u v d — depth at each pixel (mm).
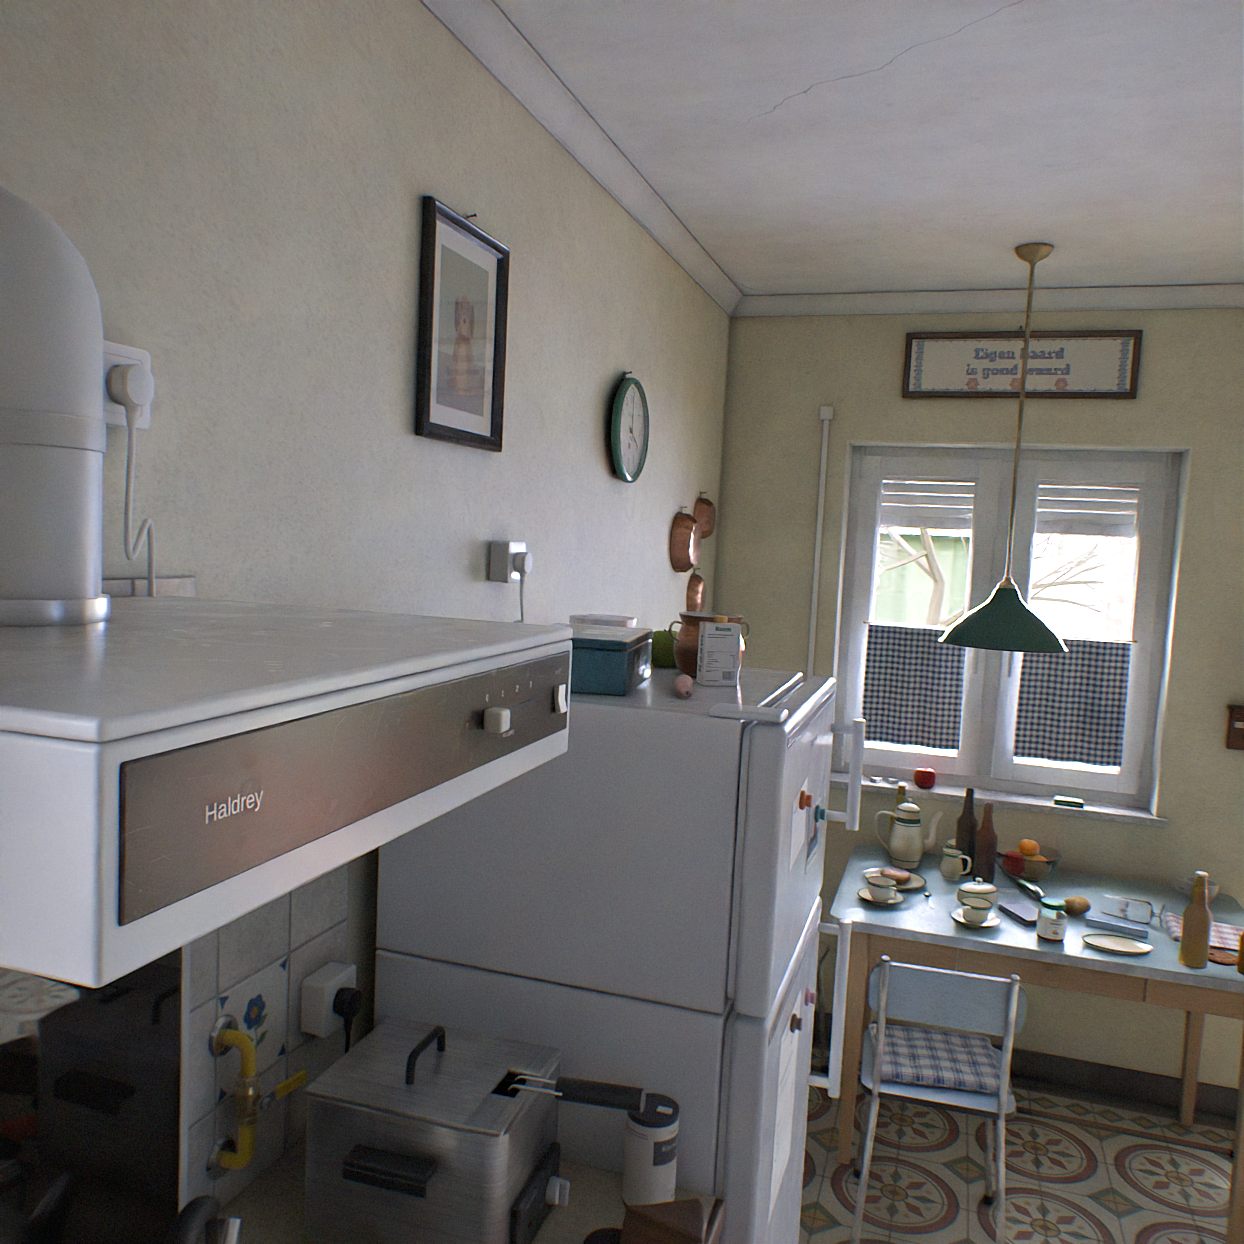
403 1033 1439
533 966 1540
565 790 1506
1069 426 3466
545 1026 1541
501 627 986
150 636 777
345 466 1520
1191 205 2555
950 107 2060
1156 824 3450
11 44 957
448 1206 1235
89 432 835
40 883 479
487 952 1563
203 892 536
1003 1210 2545
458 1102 1274
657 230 2831
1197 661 3393
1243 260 2994
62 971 478
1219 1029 3443
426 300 1678
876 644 3792
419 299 1686
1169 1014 3487
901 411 3630
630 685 1607
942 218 2750
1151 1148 3242
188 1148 1294
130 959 491
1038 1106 3457
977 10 1687
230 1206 1380
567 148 2216
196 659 666
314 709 618
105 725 466
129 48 1087
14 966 488
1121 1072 3539
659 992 1481
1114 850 3508
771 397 3768
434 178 1704
